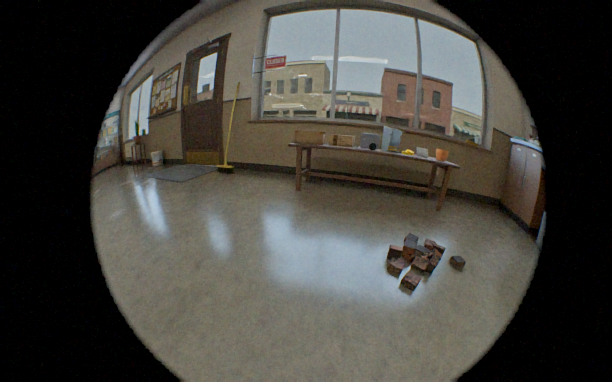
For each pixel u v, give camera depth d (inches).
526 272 19.70
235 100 80.46
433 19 46.09
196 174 81.84
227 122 89.06
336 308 22.16
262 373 12.43
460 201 68.52
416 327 18.21
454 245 36.40
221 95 83.25
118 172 90.46
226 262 28.65
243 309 20.43
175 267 24.61
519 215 43.62
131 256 22.63
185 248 29.99
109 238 23.47
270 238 37.19
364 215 50.63
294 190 67.26
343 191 69.72
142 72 89.77
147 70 87.79
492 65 40.87
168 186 63.39
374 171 80.32
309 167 75.67
